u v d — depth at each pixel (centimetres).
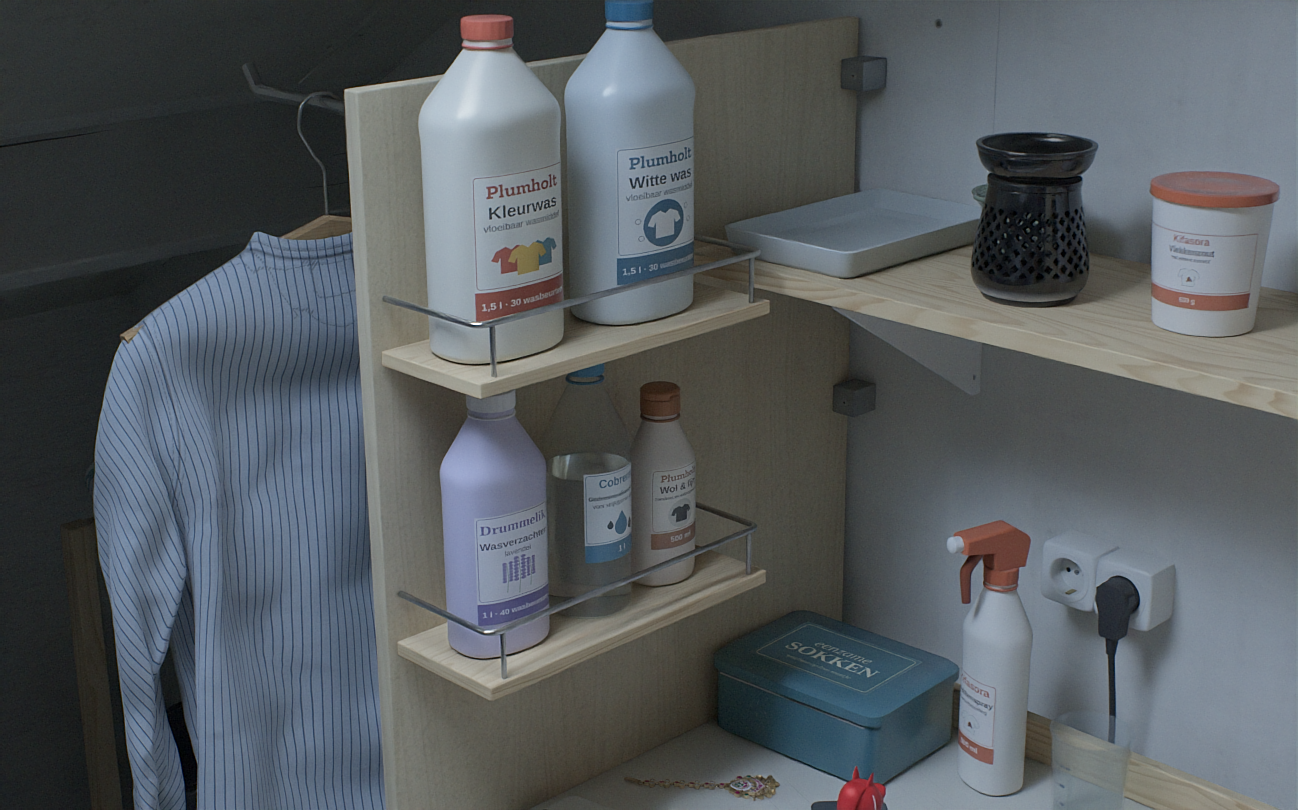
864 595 218.9
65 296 307.9
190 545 165.0
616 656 194.2
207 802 171.4
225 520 169.7
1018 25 186.6
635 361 186.4
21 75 208.8
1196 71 174.3
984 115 191.8
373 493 167.8
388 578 170.2
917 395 206.4
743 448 201.0
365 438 166.7
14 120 221.4
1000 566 185.1
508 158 155.0
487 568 165.8
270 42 229.5
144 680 163.0
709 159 187.4
